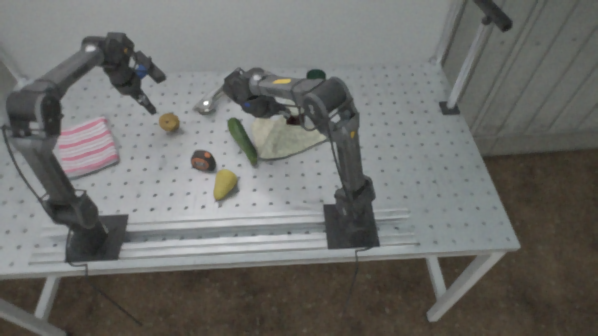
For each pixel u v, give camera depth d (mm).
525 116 1975
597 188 2074
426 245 1046
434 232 1070
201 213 1118
